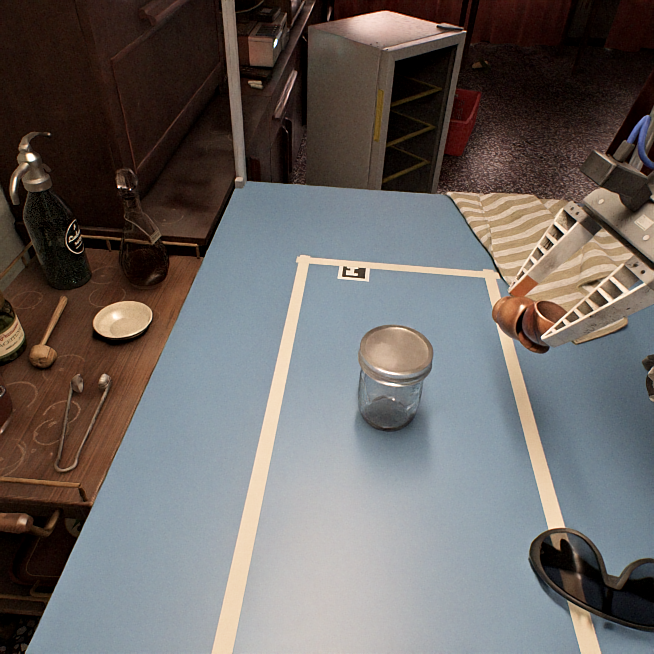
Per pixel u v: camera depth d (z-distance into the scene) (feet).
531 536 2.035
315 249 3.426
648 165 1.737
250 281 3.154
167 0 4.453
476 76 15.153
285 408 2.452
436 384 2.593
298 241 3.489
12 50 3.518
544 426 2.425
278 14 7.994
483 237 3.484
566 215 2.136
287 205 3.831
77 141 3.878
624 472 2.261
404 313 2.982
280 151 8.012
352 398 2.509
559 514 2.106
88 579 1.868
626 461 2.302
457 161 11.032
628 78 15.337
